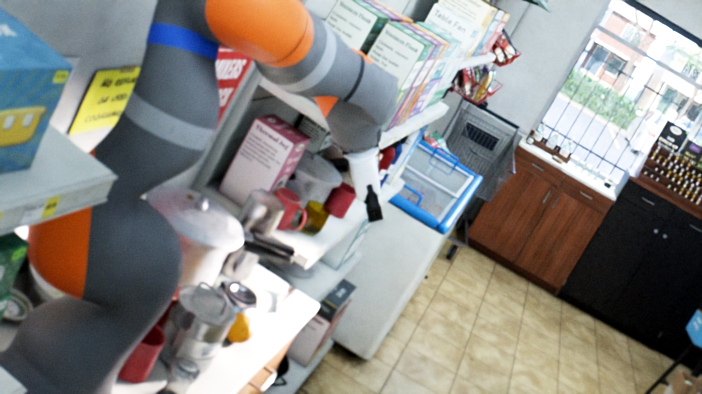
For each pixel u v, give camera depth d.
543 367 4.422
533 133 6.248
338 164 2.440
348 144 1.401
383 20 2.093
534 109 6.411
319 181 2.191
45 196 0.619
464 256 5.598
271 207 1.815
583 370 4.703
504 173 5.873
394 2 2.982
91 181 0.702
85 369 0.915
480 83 4.756
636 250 5.851
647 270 5.842
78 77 1.184
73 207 0.684
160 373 1.269
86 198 0.703
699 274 5.845
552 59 6.436
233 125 1.979
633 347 5.657
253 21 0.987
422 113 2.747
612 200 5.873
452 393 3.523
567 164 6.141
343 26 2.024
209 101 1.008
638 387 4.898
